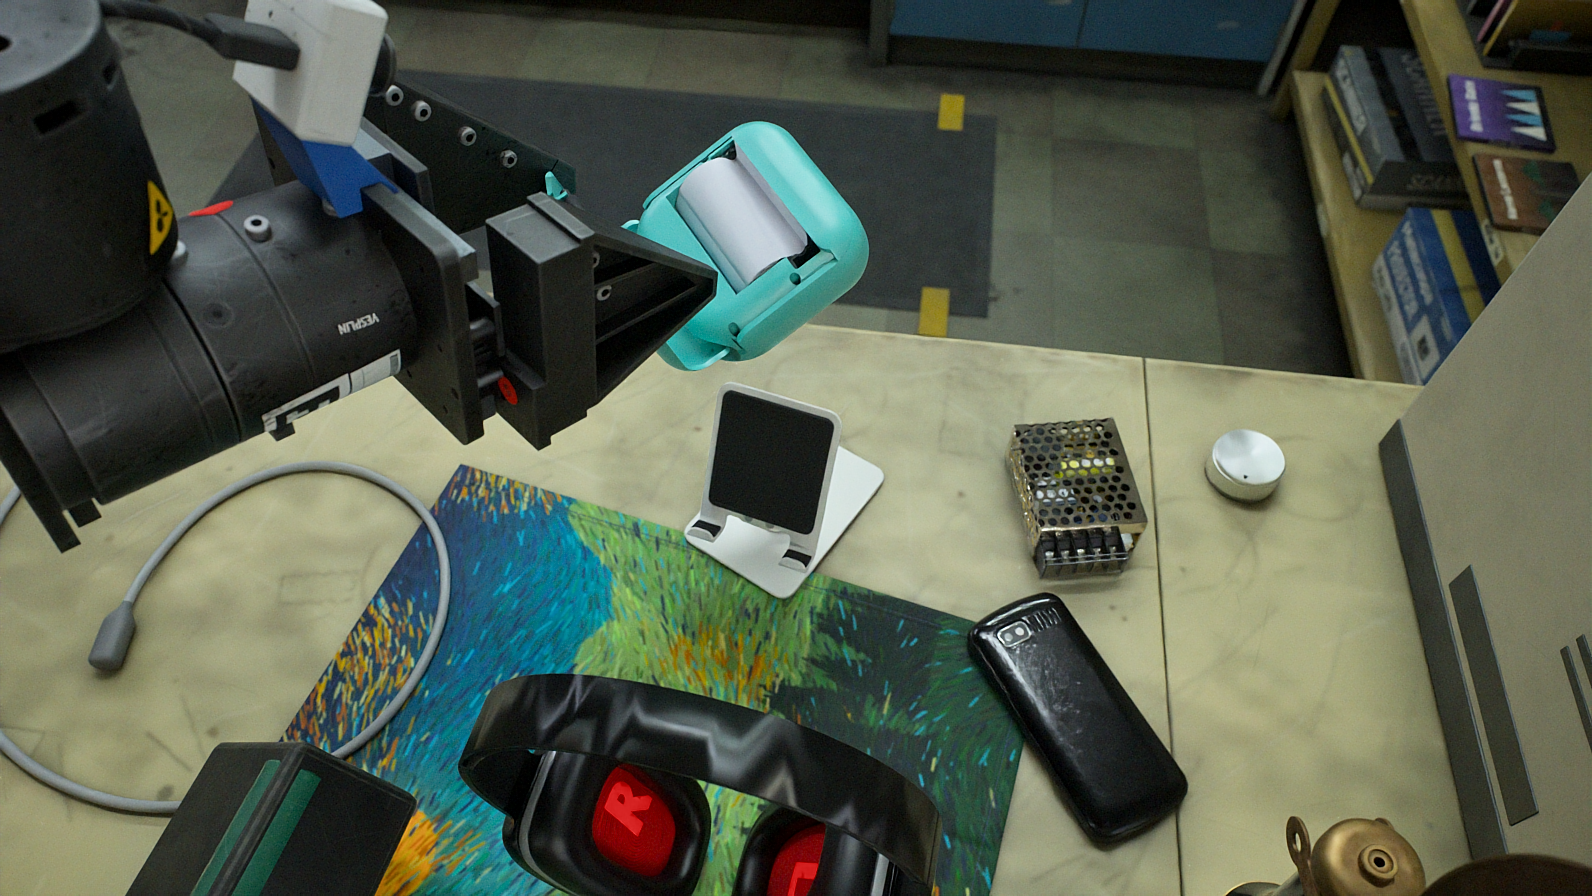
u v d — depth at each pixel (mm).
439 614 547
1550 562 444
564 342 299
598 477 607
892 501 595
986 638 526
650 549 575
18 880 479
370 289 285
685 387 646
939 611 551
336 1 243
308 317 275
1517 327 486
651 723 319
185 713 525
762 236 407
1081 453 574
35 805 499
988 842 481
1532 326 475
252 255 270
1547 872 225
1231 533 580
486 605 556
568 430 628
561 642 543
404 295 292
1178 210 2077
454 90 2329
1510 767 454
